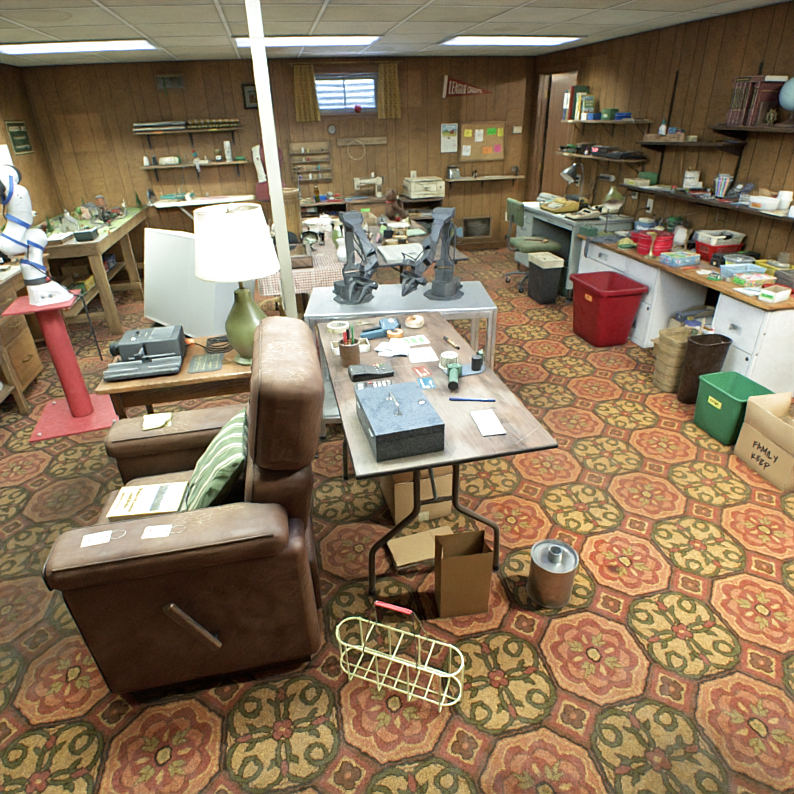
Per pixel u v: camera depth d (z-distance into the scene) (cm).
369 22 360.3
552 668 168.2
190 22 332.6
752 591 191.9
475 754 145.8
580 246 464.9
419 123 603.3
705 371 304.2
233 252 182.1
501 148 635.6
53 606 194.8
